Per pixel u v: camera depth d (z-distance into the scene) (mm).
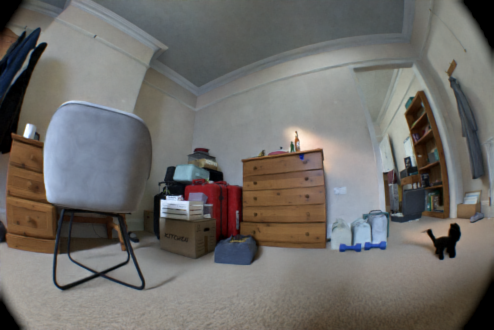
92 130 453
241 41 2113
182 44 2079
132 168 593
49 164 343
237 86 2855
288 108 2263
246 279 833
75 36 885
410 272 458
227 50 2292
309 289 648
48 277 283
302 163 1557
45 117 803
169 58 2332
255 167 1757
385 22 1200
